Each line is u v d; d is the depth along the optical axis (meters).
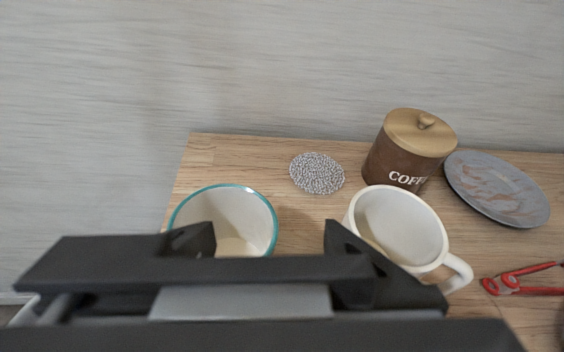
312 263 0.064
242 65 0.346
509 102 0.411
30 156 0.449
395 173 0.321
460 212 0.354
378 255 0.099
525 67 0.368
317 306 0.057
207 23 0.306
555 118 0.441
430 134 0.305
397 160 0.309
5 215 0.575
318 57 0.343
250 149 0.388
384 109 0.410
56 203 0.551
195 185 0.332
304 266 0.064
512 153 0.460
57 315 0.059
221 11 0.297
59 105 0.377
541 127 0.455
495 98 0.405
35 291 0.063
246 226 0.259
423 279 0.284
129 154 0.456
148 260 0.066
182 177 0.338
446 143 0.296
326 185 0.358
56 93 0.363
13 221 0.594
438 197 0.368
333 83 0.372
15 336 0.050
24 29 0.302
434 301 0.082
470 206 0.364
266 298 0.059
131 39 0.315
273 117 0.411
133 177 0.501
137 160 0.468
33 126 0.403
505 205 0.366
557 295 0.277
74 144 0.433
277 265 0.064
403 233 0.260
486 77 0.377
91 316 0.062
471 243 0.323
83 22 0.299
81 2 0.284
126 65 0.339
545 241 0.338
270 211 0.206
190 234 0.097
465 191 0.367
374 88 0.381
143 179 0.507
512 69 0.369
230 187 0.218
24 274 0.063
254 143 0.398
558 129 0.460
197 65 0.343
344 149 0.413
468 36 0.332
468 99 0.404
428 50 0.343
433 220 0.223
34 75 0.343
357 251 0.103
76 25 0.301
